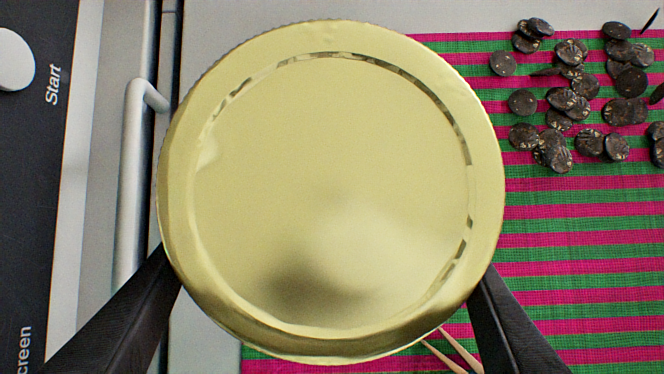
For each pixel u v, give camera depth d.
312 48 0.092
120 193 0.233
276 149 0.095
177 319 0.258
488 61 0.286
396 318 0.099
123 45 0.293
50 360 0.080
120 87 0.287
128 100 0.243
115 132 0.281
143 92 0.250
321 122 0.094
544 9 0.295
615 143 0.269
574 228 0.265
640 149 0.274
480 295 0.106
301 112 0.094
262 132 0.094
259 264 0.097
